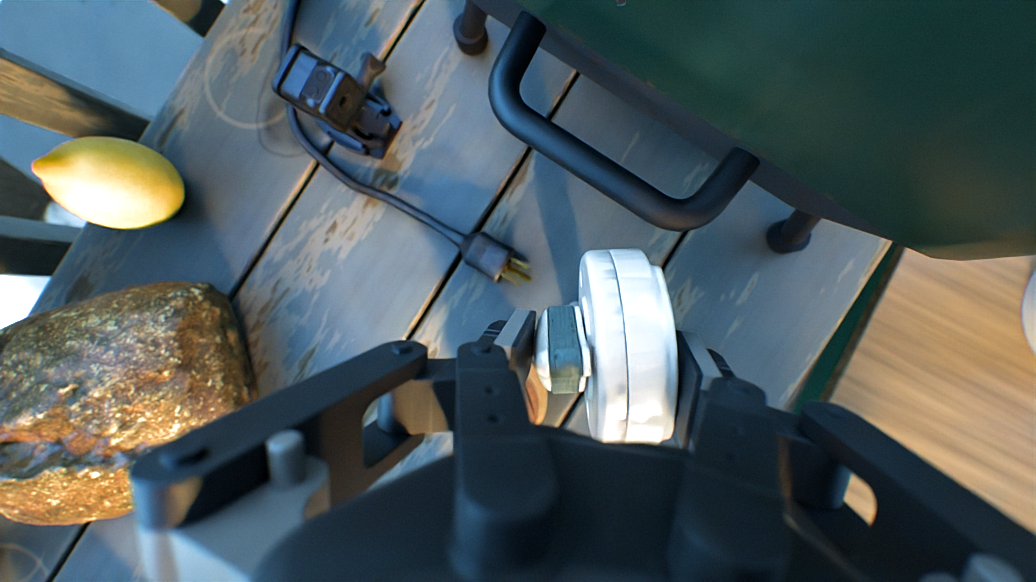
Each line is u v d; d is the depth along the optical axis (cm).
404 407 10.4
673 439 32.0
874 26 10.6
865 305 47.1
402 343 10.6
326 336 32.9
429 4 33.2
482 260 30.2
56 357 25.4
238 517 6.4
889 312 45.2
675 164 32.3
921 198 13.7
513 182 32.7
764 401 9.8
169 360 27.0
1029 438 44.5
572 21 16.3
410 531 5.6
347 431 8.6
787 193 21.4
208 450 6.6
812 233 32.0
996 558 6.0
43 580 33.3
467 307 32.6
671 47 14.3
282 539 5.5
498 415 7.3
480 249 30.2
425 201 32.9
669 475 7.2
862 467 8.1
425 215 31.3
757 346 31.9
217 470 6.3
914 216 14.7
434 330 32.7
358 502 6.0
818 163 15.2
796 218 27.6
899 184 13.7
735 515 5.2
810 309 31.8
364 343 32.8
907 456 8.2
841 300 31.8
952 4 9.4
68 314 27.1
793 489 9.6
